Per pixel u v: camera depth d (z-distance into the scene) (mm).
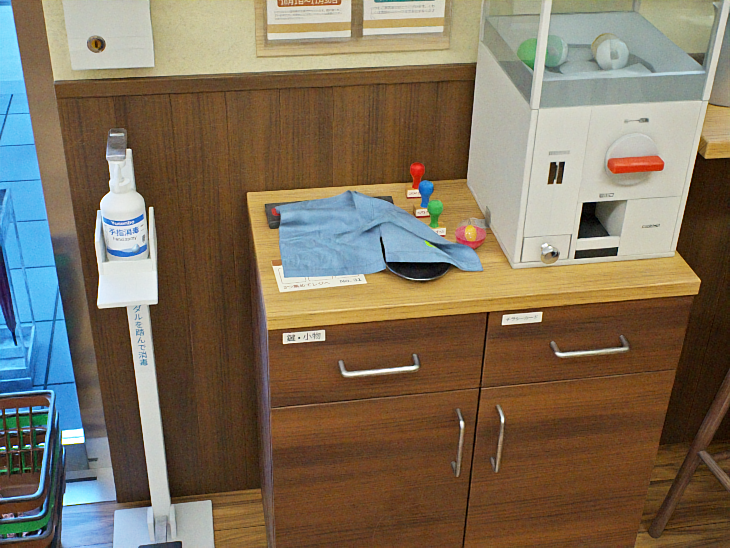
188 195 1984
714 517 2395
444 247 1835
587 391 1875
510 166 1751
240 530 2326
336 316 1675
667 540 2331
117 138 1791
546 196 1713
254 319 2057
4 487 2198
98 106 1856
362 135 1979
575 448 1950
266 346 1718
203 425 2301
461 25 1906
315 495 1897
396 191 2014
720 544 2325
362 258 1790
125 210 1774
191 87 1862
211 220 2023
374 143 1993
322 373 1744
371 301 1691
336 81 1905
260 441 2206
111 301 1743
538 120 1632
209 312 2139
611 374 1863
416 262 1786
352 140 1982
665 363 1871
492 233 1886
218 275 2094
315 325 1677
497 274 1769
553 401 1873
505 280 1754
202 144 1931
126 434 2277
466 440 1889
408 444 1869
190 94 1874
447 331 1742
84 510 2366
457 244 1810
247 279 2112
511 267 1789
